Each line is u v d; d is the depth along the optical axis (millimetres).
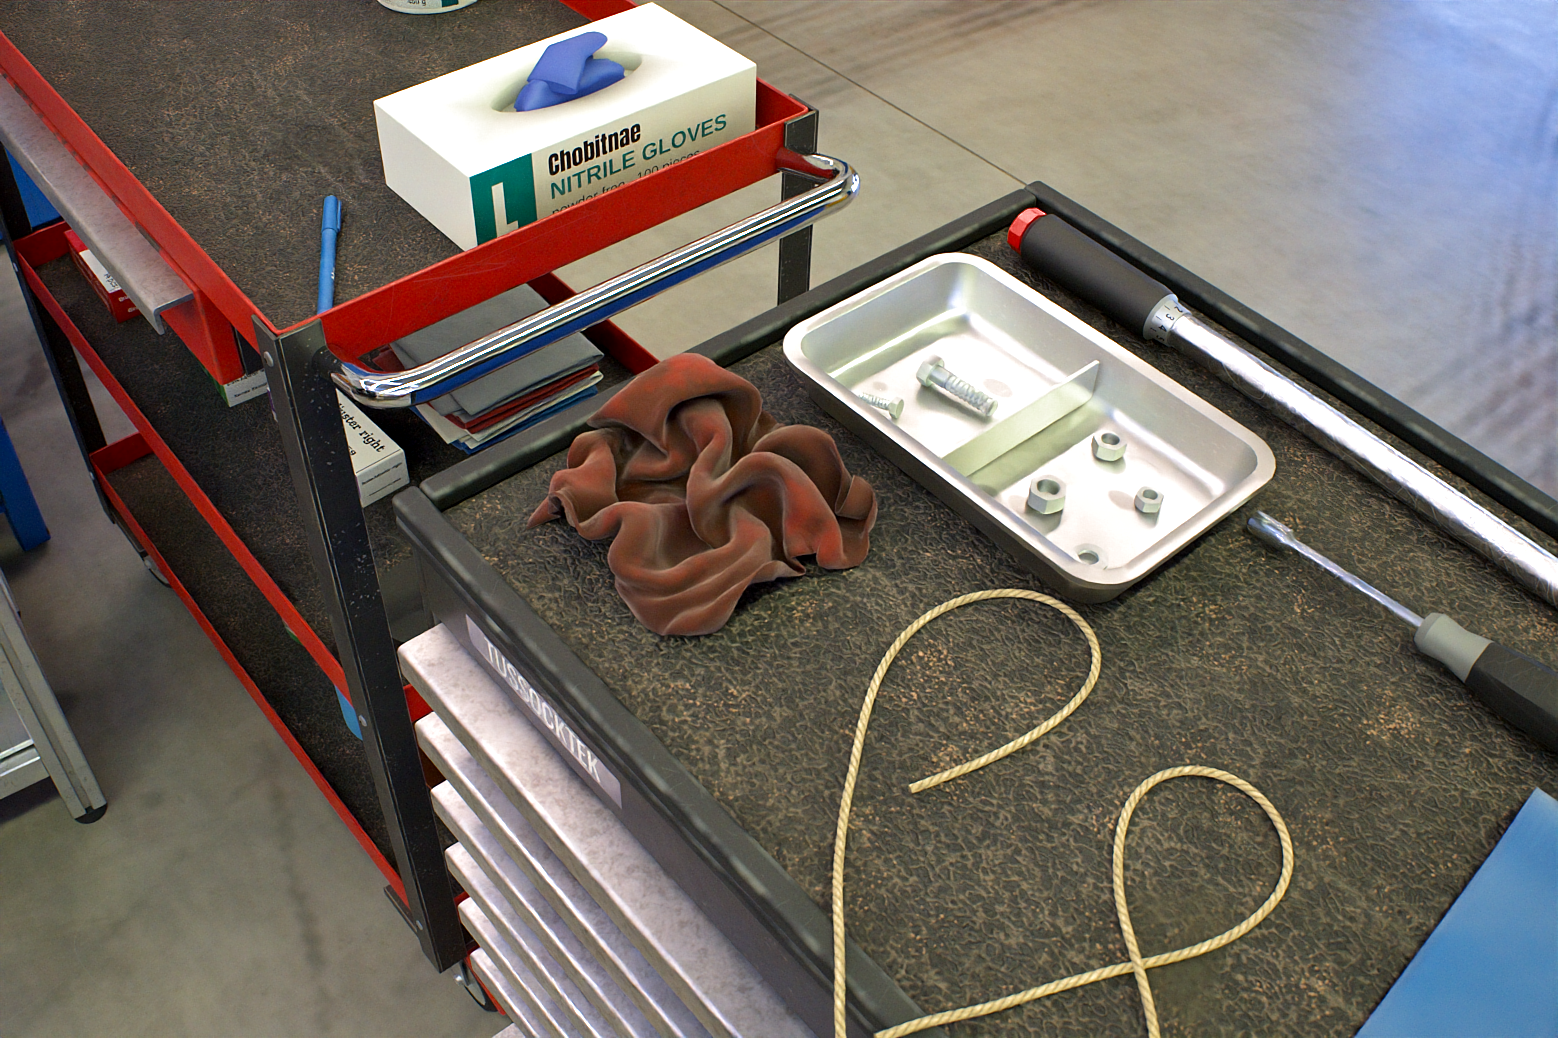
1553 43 3188
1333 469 813
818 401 825
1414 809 657
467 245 1014
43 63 1202
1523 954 597
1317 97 2951
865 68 2957
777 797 653
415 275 941
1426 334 2412
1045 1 3197
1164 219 2615
